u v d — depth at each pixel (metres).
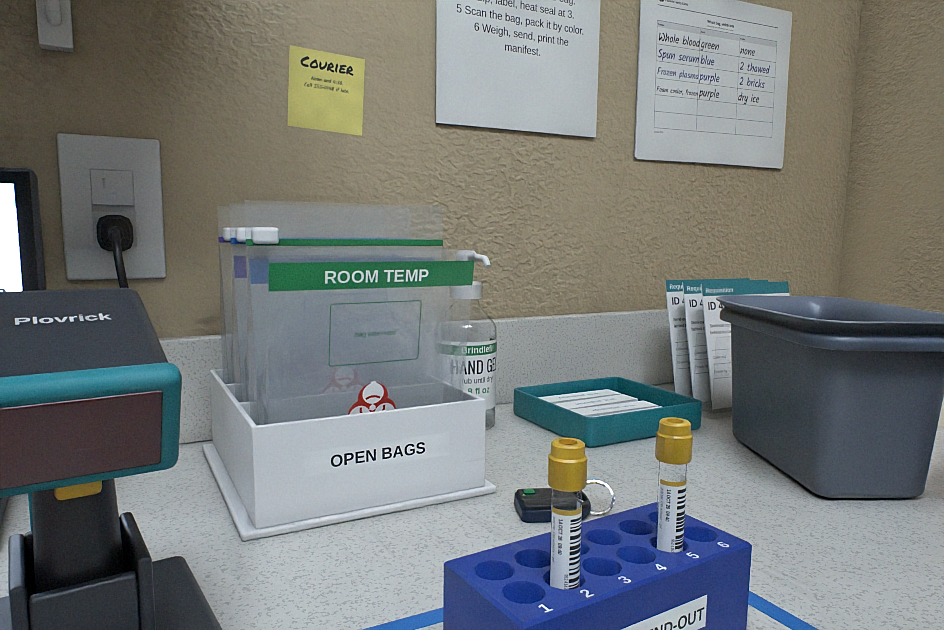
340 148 0.697
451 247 0.770
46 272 0.590
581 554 0.336
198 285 0.649
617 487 0.544
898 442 0.511
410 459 0.493
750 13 0.935
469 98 0.753
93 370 0.242
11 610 0.264
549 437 0.675
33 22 0.565
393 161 0.725
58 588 0.276
